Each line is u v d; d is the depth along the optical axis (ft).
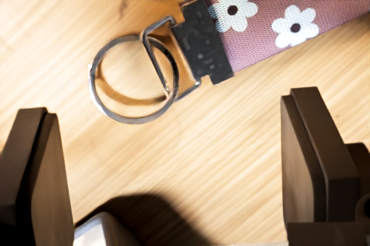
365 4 0.739
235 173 0.816
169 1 0.709
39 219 0.431
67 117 0.745
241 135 0.795
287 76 0.772
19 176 0.426
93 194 0.792
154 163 0.789
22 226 0.411
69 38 0.707
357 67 0.784
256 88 0.772
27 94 0.725
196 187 0.814
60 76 0.723
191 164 0.799
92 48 0.716
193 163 0.799
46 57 0.711
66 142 0.757
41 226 0.435
